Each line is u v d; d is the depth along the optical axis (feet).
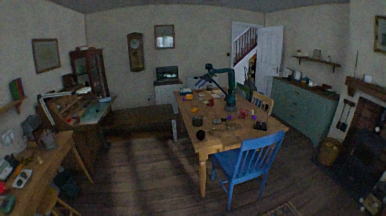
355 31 3.638
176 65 10.302
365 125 4.414
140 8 8.295
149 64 9.970
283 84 8.520
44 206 2.037
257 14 10.437
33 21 2.909
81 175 5.004
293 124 8.029
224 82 12.035
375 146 3.164
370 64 3.348
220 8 9.628
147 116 7.271
